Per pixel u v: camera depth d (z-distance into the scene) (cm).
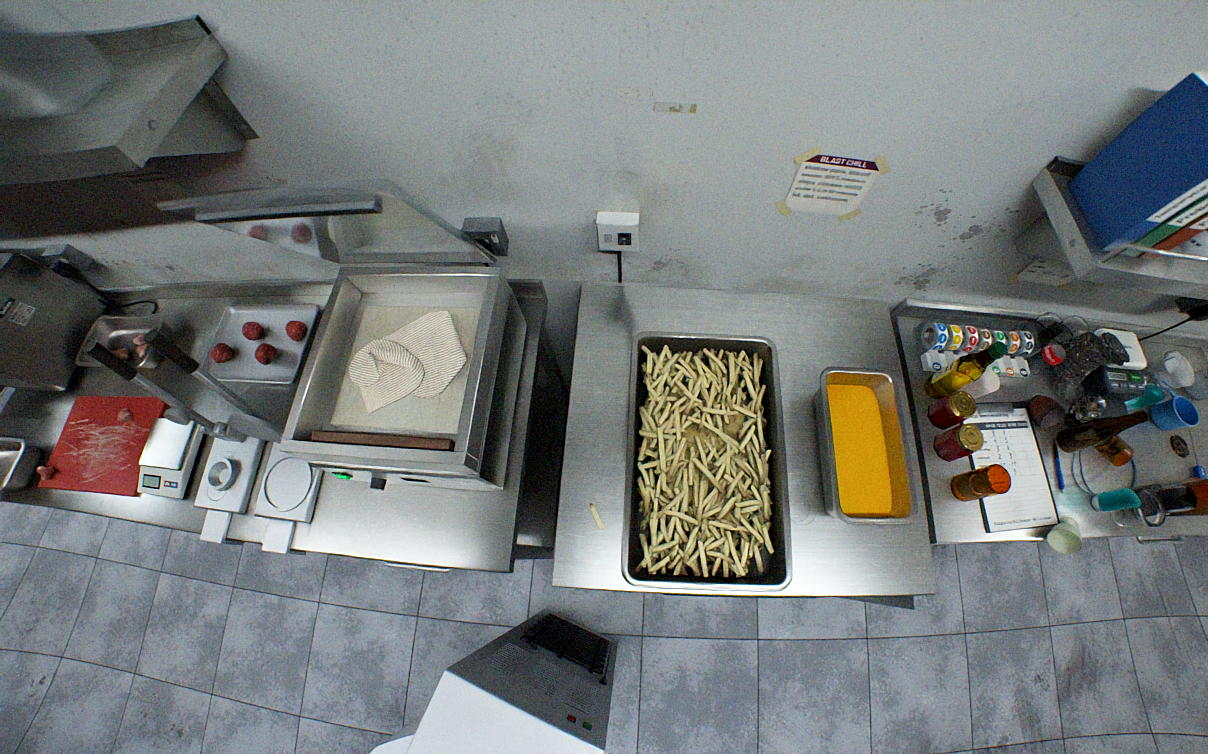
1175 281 56.0
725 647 161.3
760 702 153.5
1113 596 159.8
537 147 73.4
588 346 104.1
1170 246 53.5
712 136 69.5
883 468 87.9
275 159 74.7
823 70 56.7
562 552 87.0
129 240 95.1
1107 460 95.7
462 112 66.9
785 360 102.1
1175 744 137.6
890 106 60.4
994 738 143.1
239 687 154.4
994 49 48.8
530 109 66.4
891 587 82.9
